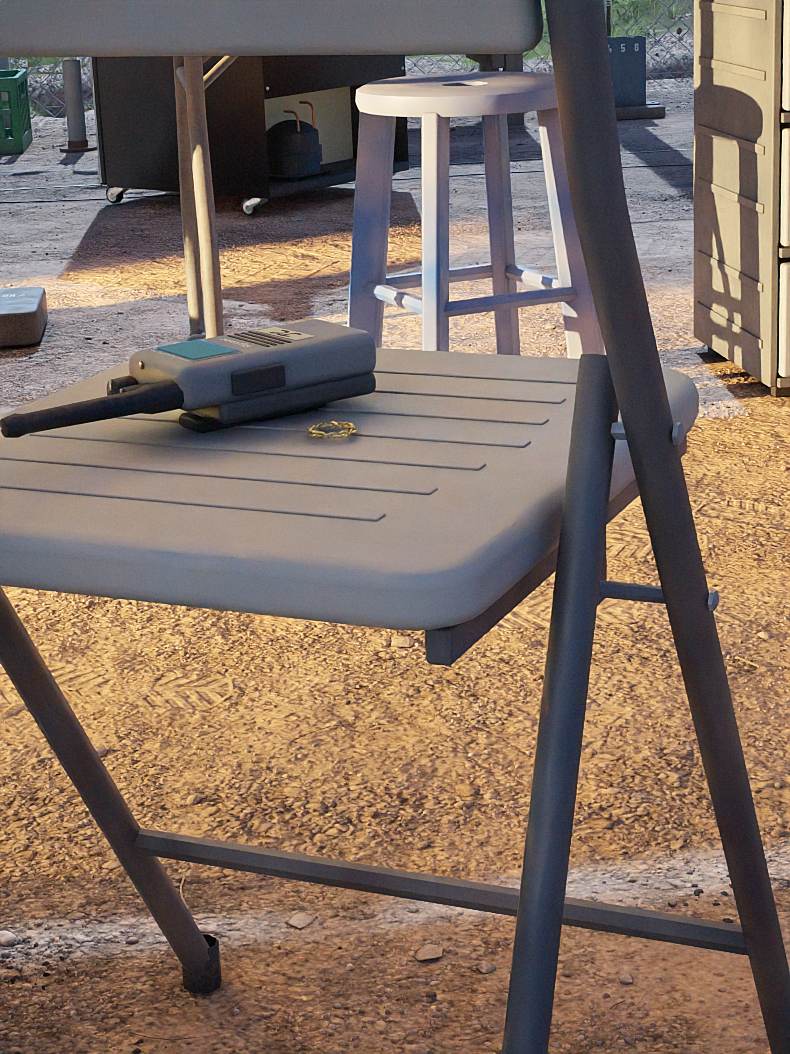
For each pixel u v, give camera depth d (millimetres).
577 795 1700
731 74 2963
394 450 973
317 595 820
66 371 3296
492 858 1597
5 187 5429
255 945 1481
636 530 2376
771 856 1582
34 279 4101
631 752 1779
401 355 1168
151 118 4861
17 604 2218
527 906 863
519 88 2760
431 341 2805
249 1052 1345
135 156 4925
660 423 858
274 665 2013
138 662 2036
